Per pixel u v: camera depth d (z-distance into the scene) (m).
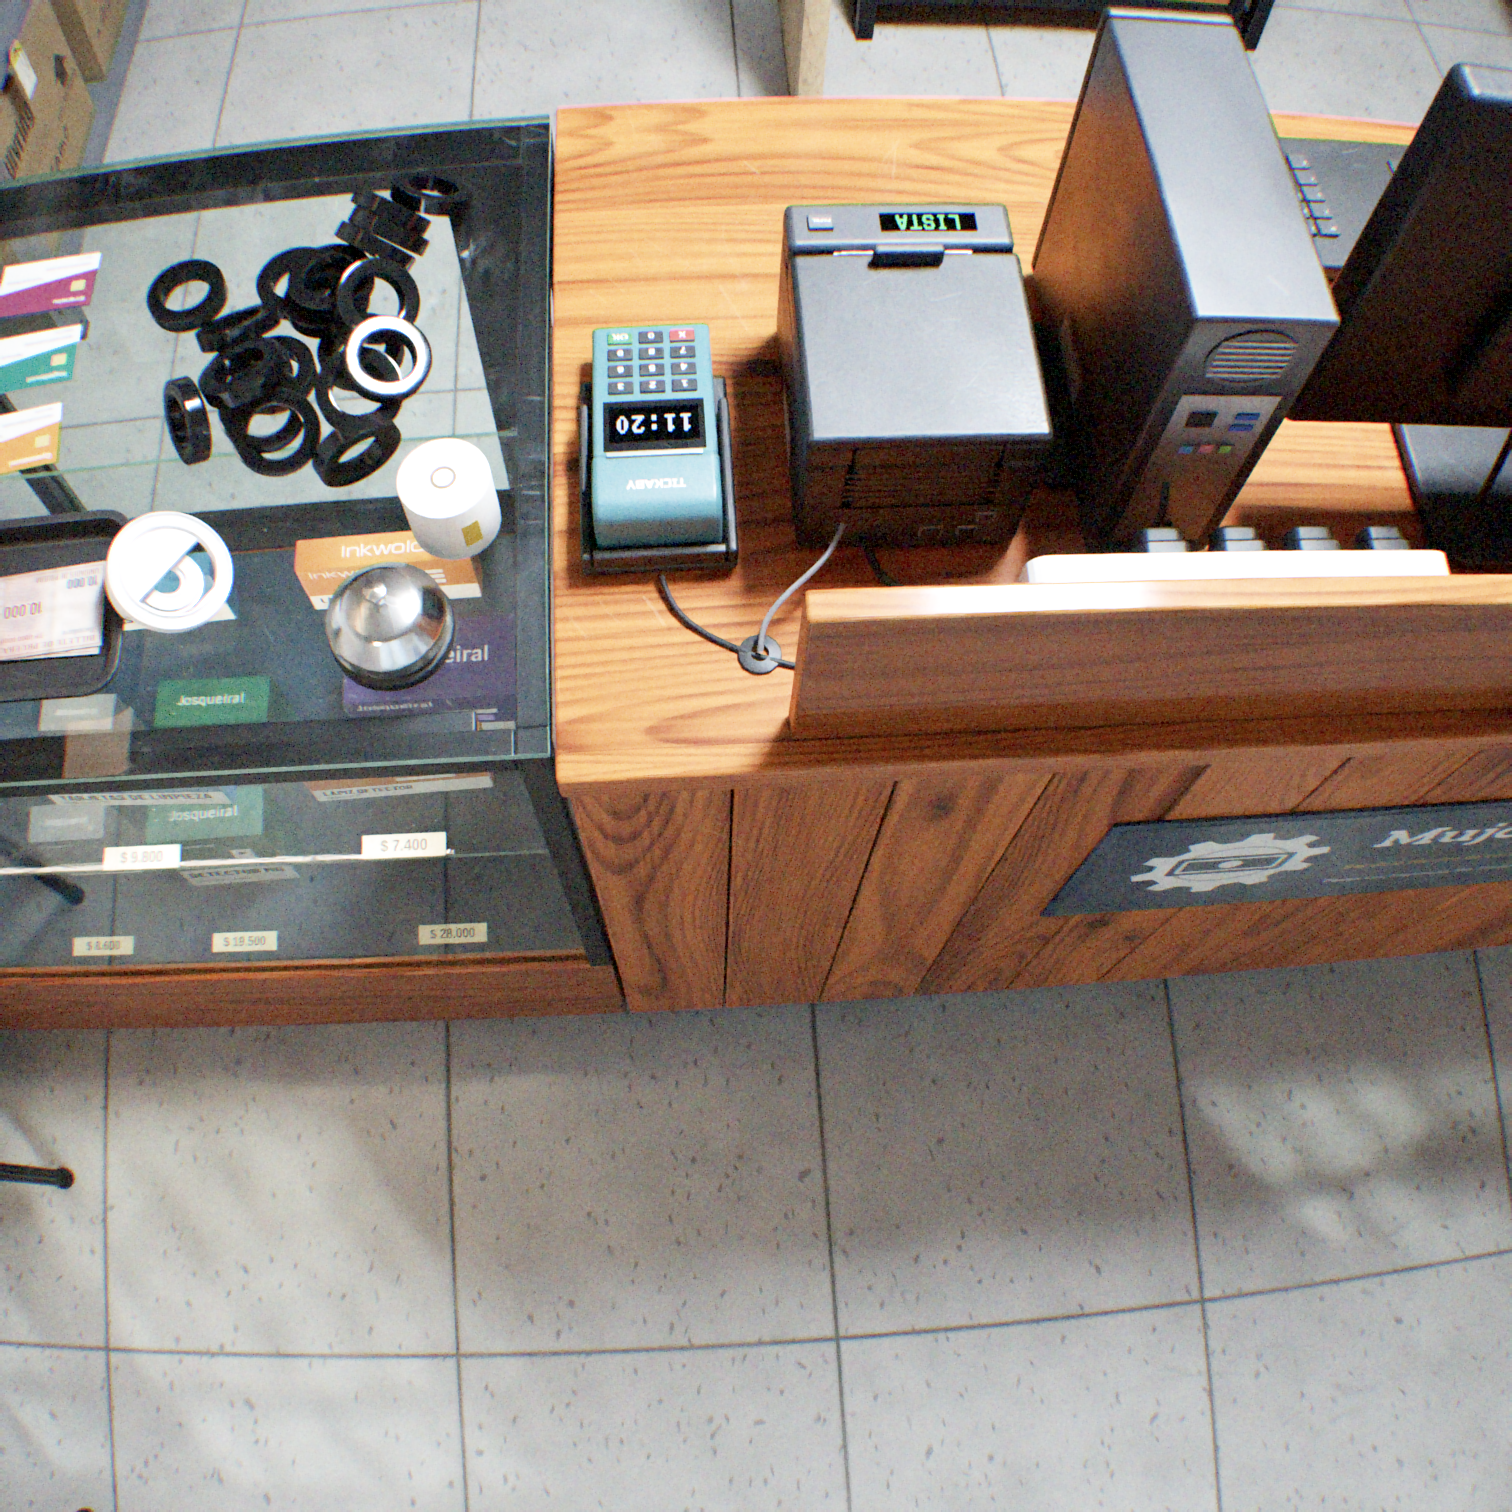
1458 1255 1.730
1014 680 0.854
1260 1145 1.778
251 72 2.353
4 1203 1.701
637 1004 1.690
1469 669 0.876
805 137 1.098
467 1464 1.623
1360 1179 1.764
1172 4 2.312
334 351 1.008
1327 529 0.843
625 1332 1.685
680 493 0.908
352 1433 1.629
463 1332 1.678
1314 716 0.942
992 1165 1.765
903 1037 1.816
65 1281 1.672
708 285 1.044
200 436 0.942
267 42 2.381
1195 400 0.791
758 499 0.983
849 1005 1.828
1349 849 1.247
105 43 2.192
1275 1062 1.815
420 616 0.903
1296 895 1.394
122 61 2.226
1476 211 0.703
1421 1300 1.710
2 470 0.980
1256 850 1.226
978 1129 1.779
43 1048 1.772
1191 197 0.750
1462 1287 1.716
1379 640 0.827
